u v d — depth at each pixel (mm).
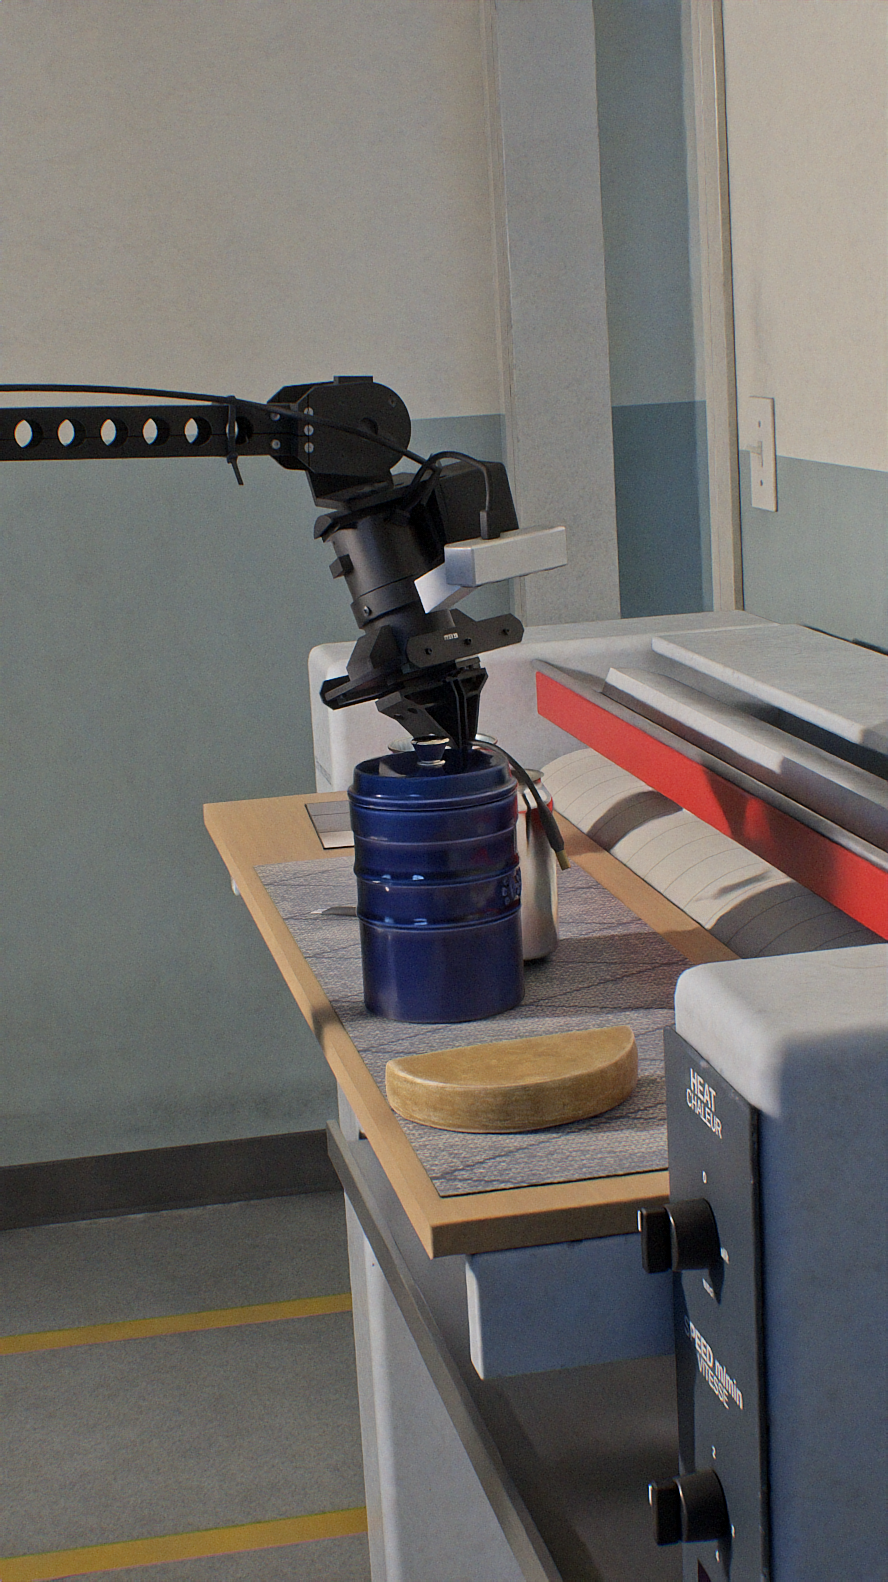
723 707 1972
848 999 1060
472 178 3599
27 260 3496
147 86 3484
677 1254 1078
